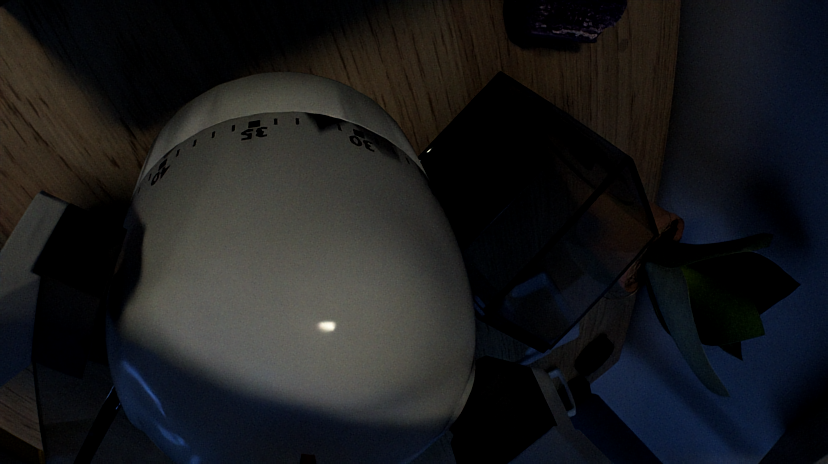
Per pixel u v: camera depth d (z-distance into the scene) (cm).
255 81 10.2
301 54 17.3
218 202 7.0
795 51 23.5
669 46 28.9
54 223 5.7
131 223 7.8
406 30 19.0
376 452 7.9
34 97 12.7
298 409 6.9
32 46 11.8
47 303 5.2
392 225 7.3
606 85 27.6
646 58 28.3
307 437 7.3
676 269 28.9
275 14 15.9
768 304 29.9
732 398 46.9
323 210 7.0
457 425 9.7
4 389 17.2
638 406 71.1
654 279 30.6
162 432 6.8
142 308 6.6
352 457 7.7
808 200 27.9
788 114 26.3
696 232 41.0
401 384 6.9
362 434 7.7
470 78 22.1
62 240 5.6
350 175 7.9
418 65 20.3
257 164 7.6
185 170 7.8
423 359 7.0
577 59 25.1
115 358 6.7
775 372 38.5
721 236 38.1
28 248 5.1
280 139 8.2
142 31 13.7
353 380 6.4
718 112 32.0
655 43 28.0
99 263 5.8
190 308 6.4
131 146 15.6
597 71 26.5
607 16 21.5
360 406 6.9
